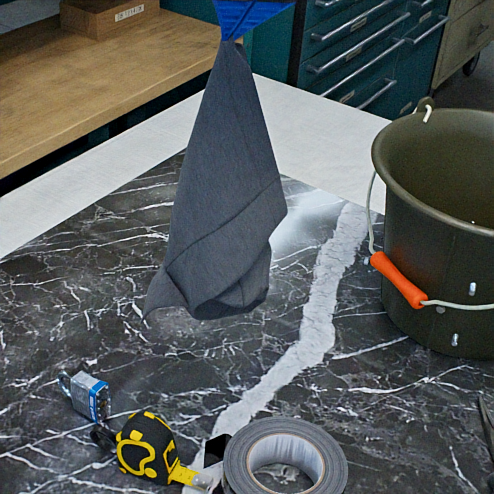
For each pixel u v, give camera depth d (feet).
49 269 3.736
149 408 3.091
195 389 3.189
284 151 4.817
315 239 4.090
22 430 2.960
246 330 3.494
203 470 2.873
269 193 2.430
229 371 3.284
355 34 7.133
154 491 2.786
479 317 3.243
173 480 2.829
